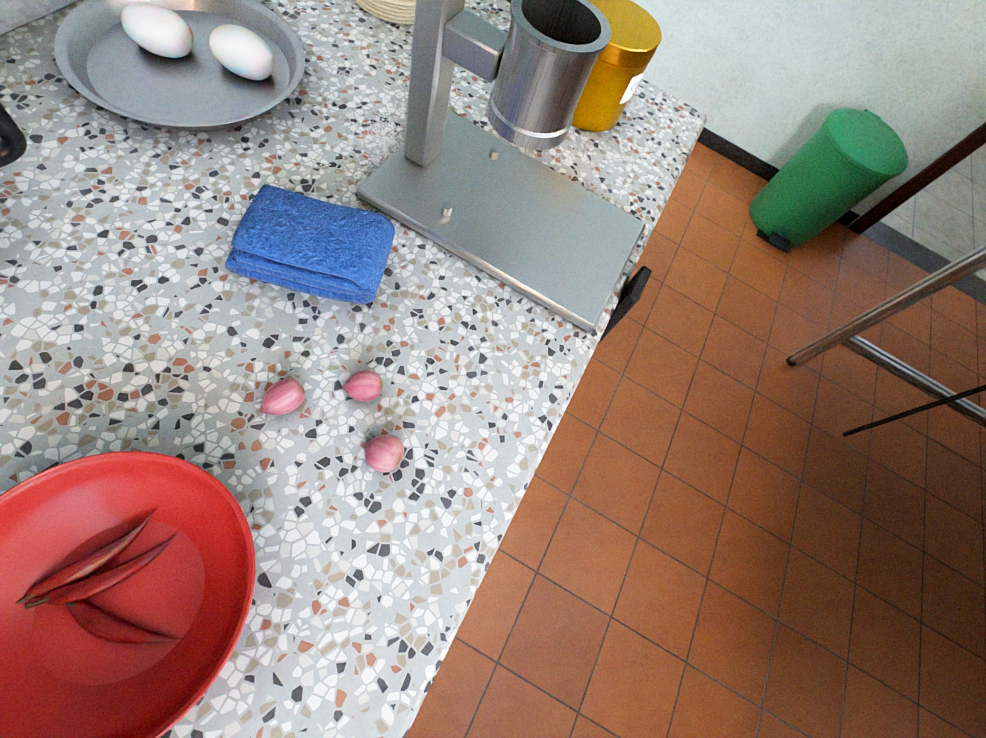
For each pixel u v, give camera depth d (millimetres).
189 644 274
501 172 489
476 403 387
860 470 1504
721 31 1730
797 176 1697
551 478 1265
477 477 361
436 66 376
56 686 257
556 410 400
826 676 1205
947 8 1433
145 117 411
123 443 318
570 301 438
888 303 1319
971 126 1610
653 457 1359
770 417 1513
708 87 1885
